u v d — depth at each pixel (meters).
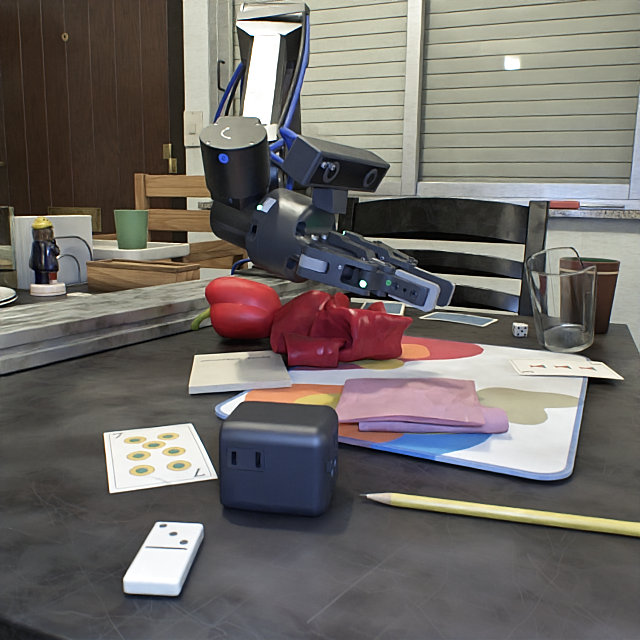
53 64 2.325
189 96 2.129
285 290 0.938
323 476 0.314
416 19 1.818
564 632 0.238
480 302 1.248
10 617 0.241
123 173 2.287
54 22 2.291
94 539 0.298
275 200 0.529
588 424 0.466
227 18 2.042
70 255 1.127
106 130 2.283
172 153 2.189
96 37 2.232
